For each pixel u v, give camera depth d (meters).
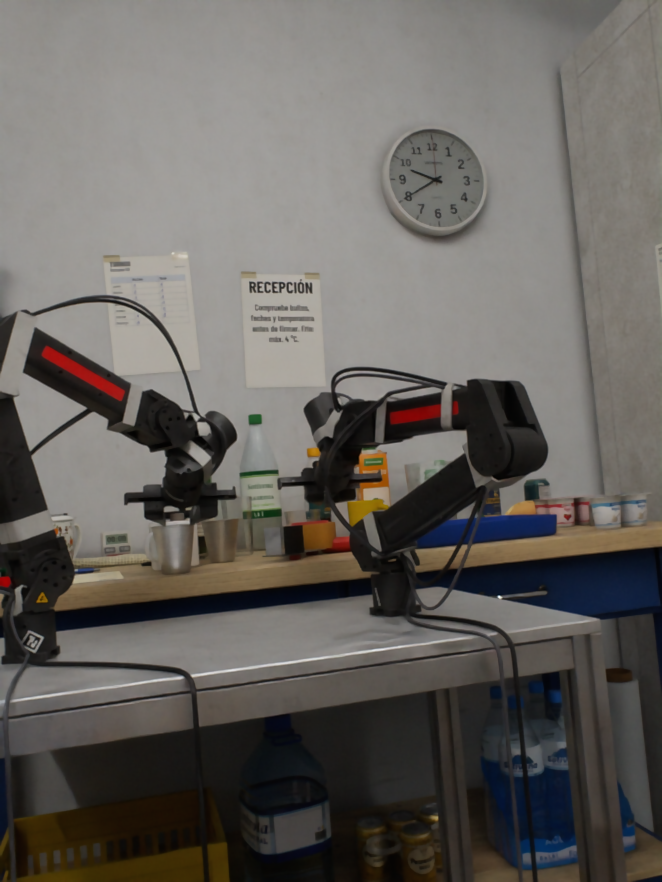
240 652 0.924
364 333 2.124
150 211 2.015
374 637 0.951
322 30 2.170
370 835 1.558
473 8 2.288
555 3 2.355
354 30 2.193
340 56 2.176
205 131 2.067
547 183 2.296
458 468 1.005
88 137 1.994
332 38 2.175
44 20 1.993
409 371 2.145
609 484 2.203
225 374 2.025
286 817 1.472
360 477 1.300
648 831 1.739
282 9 2.148
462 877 1.339
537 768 1.594
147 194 2.017
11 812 0.735
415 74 2.226
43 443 1.183
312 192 2.123
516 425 1.012
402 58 2.220
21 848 1.600
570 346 2.268
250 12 2.125
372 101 2.187
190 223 2.037
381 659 0.874
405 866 1.522
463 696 2.102
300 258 2.099
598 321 2.205
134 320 1.980
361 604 1.255
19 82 1.965
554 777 1.791
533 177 2.287
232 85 2.096
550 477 2.218
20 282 1.925
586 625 0.946
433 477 1.038
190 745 1.926
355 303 2.125
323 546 1.528
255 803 1.609
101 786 1.870
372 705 2.042
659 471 1.993
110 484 1.934
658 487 2.000
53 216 1.957
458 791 1.343
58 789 1.848
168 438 1.122
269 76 2.122
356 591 1.446
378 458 1.949
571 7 2.367
